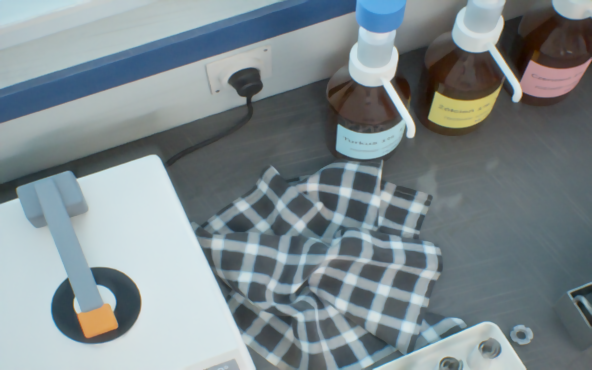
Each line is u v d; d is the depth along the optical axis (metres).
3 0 0.963
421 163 1.247
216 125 1.274
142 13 1.078
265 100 1.290
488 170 1.242
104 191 1.017
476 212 1.217
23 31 1.041
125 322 0.952
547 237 1.202
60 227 0.949
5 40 1.044
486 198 1.225
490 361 1.063
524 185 1.233
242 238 1.159
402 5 0.931
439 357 1.134
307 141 1.263
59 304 0.961
